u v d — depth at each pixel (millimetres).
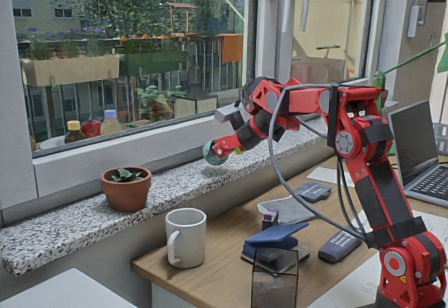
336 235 937
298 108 774
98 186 903
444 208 1134
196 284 790
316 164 1452
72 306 611
